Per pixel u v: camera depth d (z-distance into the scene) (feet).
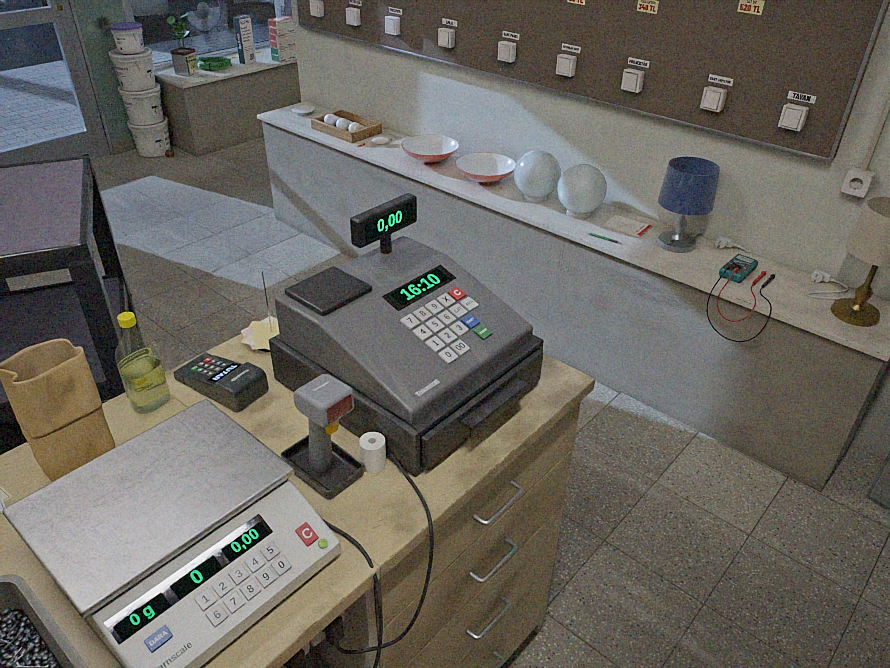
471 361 4.036
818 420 7.471
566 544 7.204
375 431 3.954
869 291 6.984
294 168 11.996
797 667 6.172
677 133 8.238
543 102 9.294
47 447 3.638
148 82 14.647
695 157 8.039
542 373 4.660
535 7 8.598
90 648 3.051
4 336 6.276
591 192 8.557
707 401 8.327
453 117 10.465
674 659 6.214
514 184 9.749
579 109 8.976
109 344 5.540
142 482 3.376
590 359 9.298
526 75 9.105
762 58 7.129
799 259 7.912
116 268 7.139
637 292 8.330
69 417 3.660
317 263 11.796
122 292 6.856
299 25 11.648
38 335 6.297
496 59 9.312
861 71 6.597
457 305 4.297
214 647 2.972
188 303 10.740
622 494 7.763
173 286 11.131
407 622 4.027
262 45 17.238
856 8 6.418
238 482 3.386
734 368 7.887
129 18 14.661
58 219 5.410
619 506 7.624
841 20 6.536
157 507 3.254
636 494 7.767
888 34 6.471
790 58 6.958
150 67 14.583
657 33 7.734
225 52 16.590
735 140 7.821
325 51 11.738
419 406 3.737
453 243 10.120
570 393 4.497
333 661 4.462
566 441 4.809
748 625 6.495
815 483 7.824
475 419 3.936
